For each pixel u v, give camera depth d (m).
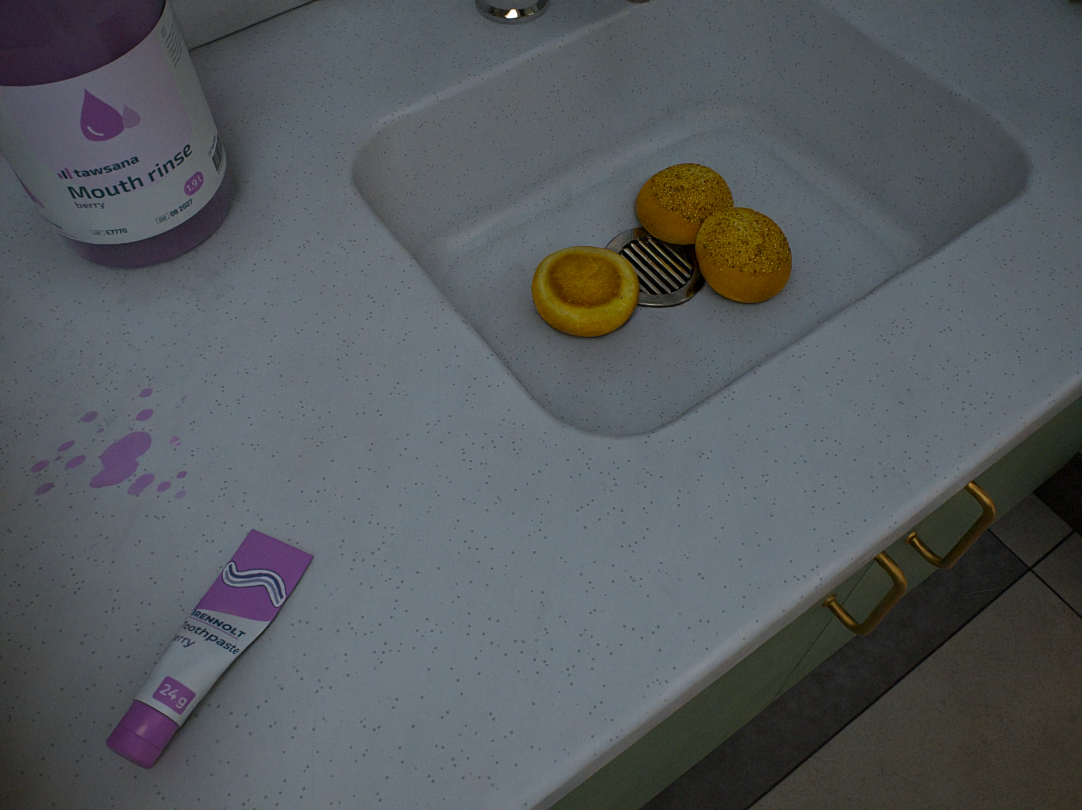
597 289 0.655
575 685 0.418
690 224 0.702
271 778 0.397
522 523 0.462
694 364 0.659
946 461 0.479
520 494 0.471
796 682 0.985
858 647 1.099
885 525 0.461
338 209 0.579
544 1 0.683
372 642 0.429
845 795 1.010
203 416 0.497
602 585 0.444
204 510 0.467
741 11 0.740
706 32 0.746
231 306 0.538
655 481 0.474
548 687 0.418
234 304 0.538
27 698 0.416
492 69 0.653
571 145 0.734
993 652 1.094
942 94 0.648
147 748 0.384
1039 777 1.017
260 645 0.429
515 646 0.428
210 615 0.428
